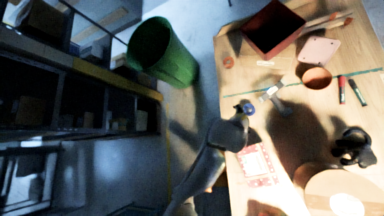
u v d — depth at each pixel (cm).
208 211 168.7
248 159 75.7
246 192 81.1
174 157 200.8
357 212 46.1
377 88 66.7
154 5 281.7
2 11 94.2
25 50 96.7
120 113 190.8
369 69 69.0
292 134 77.1
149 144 223.3
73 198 275.7
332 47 70.7
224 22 207.6
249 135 86.0
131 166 230.2
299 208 70.3
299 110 77.8
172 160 201.2
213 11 219.4
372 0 141.3
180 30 240.6
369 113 66.2
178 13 250.0
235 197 82.9
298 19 59.6
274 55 71.4
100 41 171.8
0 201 407.1
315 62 76.5
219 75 101.5
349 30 75.1
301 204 70.3
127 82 169.5
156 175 207.6
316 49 74.6
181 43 164.3
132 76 194.5
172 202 44.0
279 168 76.7
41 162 299.7
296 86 80.5
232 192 84.1
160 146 214.0
